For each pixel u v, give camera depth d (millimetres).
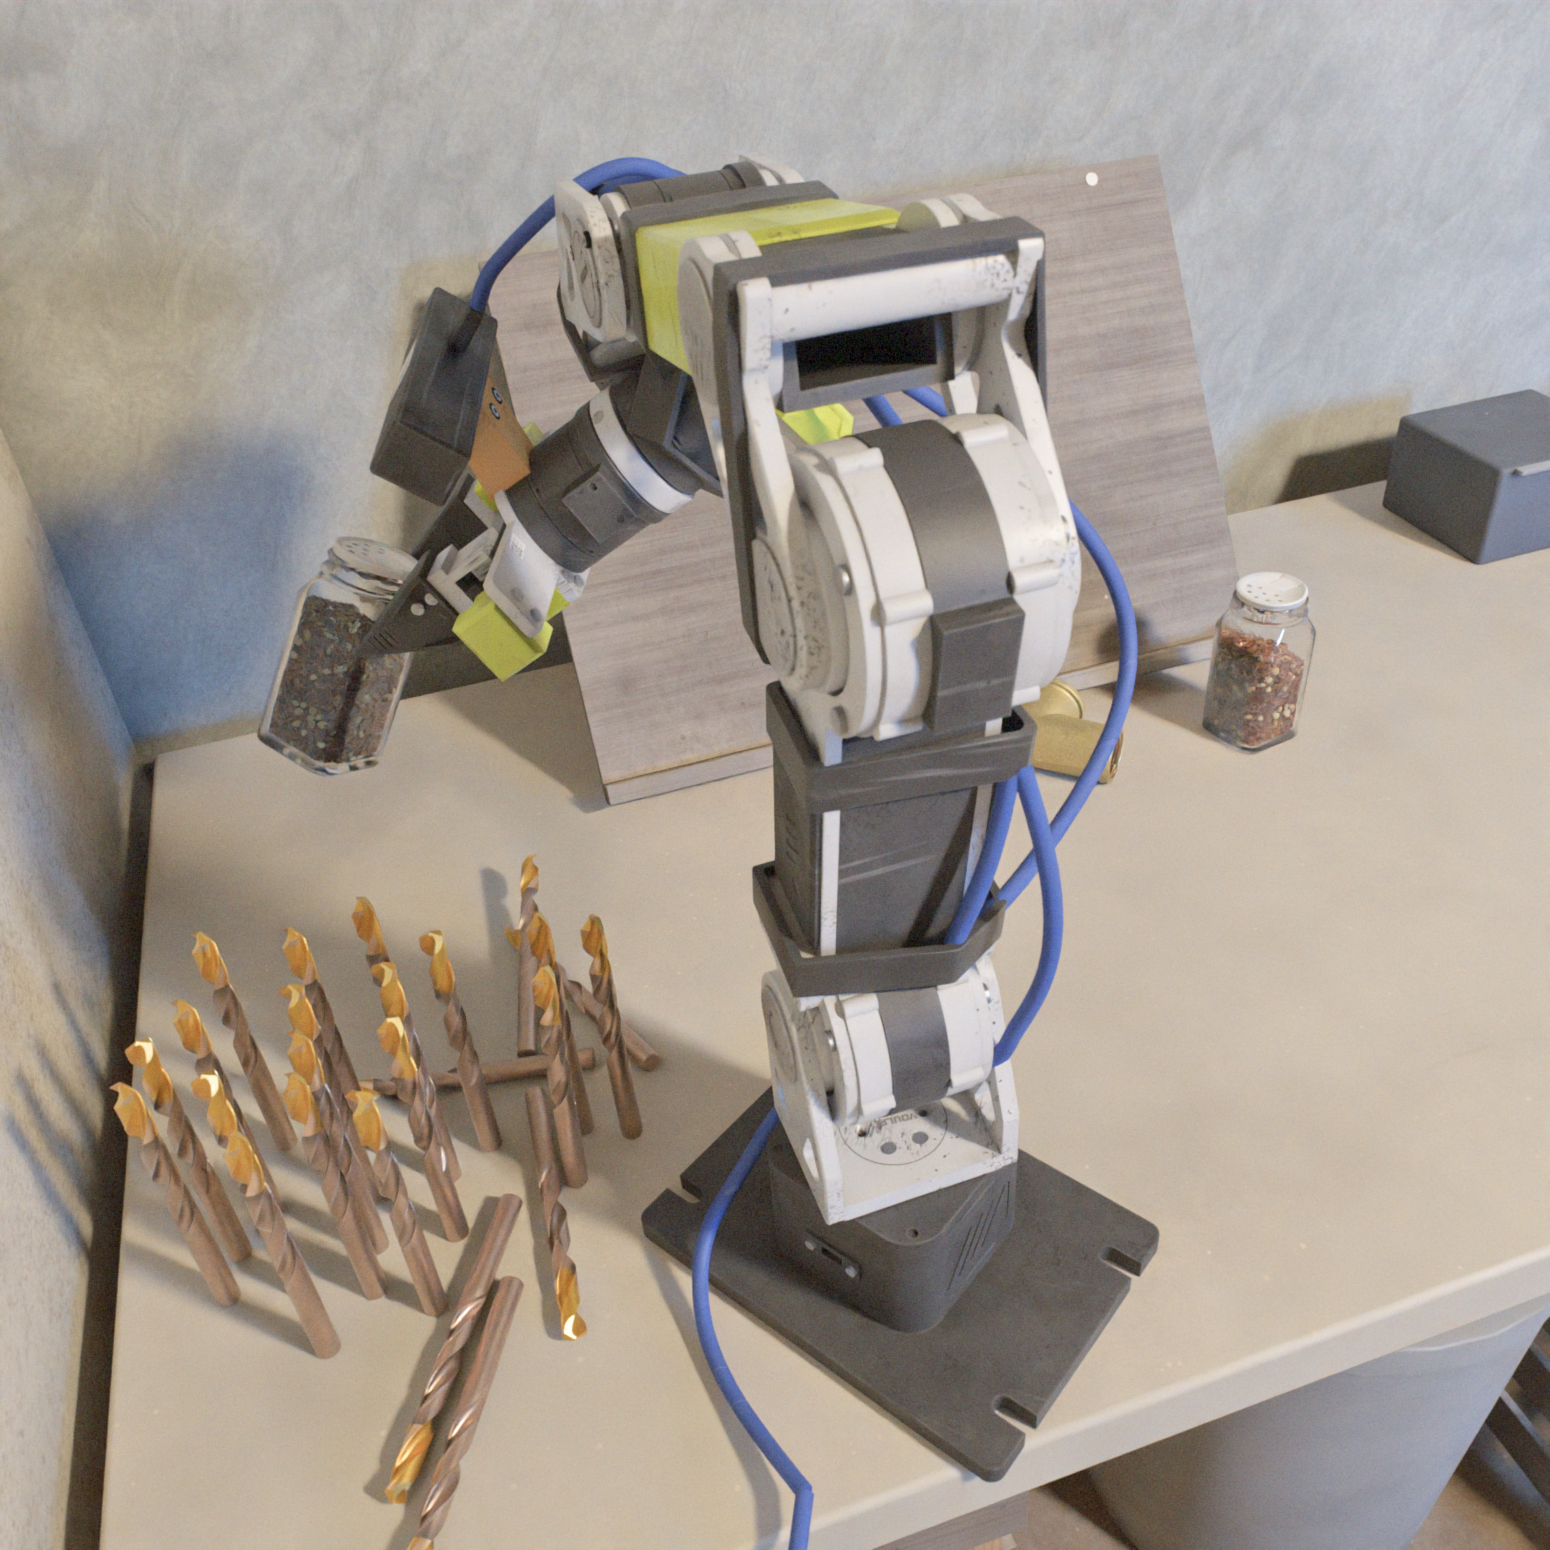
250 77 766
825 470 342
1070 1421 519
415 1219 539
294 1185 630
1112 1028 672
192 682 950
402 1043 528
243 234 808
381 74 785
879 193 911
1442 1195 585
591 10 800
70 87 743
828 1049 477
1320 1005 675
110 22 733
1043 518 341
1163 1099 636
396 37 777
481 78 802
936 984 472
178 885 808
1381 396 1133
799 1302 555
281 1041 702
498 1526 501
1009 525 339
